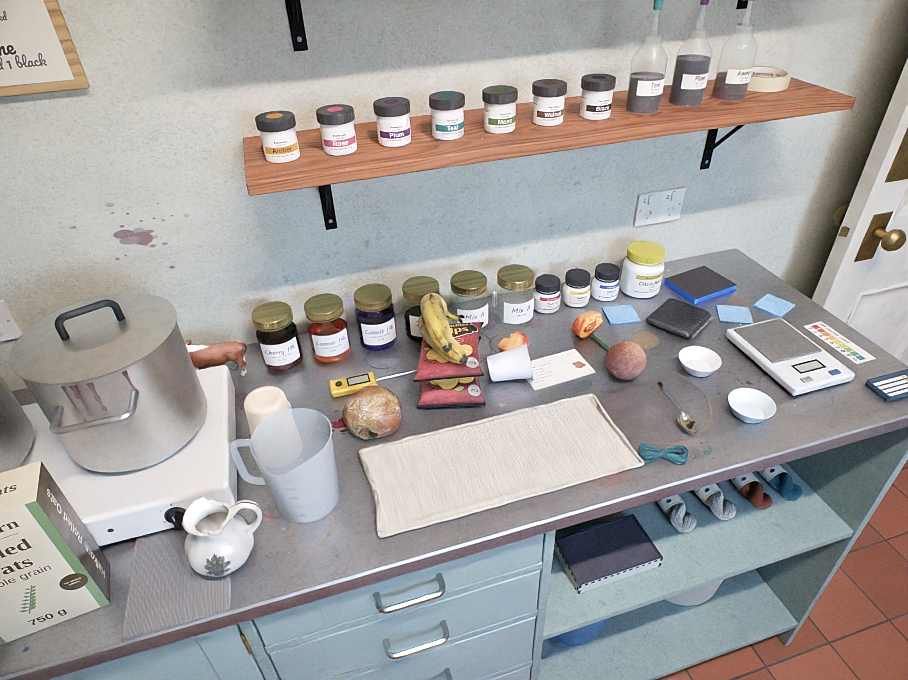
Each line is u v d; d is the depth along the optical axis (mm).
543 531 873
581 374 1110
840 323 1216
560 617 1154
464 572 911
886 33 1252
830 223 1532
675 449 945
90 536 780
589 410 1030
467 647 1055
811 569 1432
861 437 997
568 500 888
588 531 1271
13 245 987
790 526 1299
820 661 1553
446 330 967
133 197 999
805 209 1477
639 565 1202
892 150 1230
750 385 1076
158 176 992
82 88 879
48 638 745
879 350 1143
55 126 908
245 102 966
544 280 1255
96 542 824
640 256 1255
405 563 817
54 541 689
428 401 1041
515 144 926
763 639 1503
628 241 1369
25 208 960
